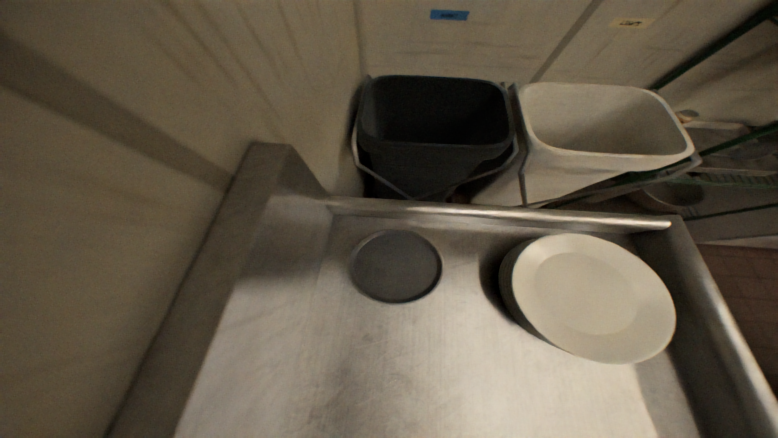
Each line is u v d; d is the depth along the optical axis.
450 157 0.686
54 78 0.108
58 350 0.121
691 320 0.361
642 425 0.332
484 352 0.371
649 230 0.428
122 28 0.133
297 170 0.281
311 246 0.365
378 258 0.365
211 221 0.215
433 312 0.397
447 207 0.410
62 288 0.120
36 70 0.103
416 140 1.125
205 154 0.200
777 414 0.283
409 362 0.364
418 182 0.962
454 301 0.406
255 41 0.248
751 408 0.295
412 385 0.351
